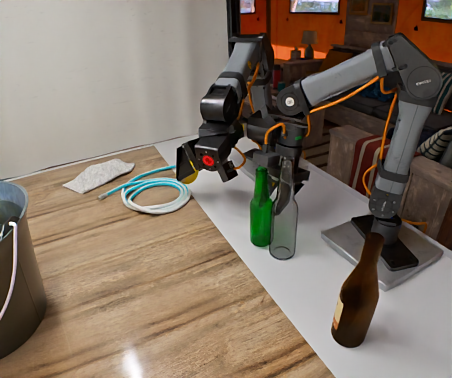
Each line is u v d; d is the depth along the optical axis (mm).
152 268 708
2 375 482
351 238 734
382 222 663
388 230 664
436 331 520
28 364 503
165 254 747
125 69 1178
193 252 748
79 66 1093
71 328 571
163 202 944
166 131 1363
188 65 1272
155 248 767
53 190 1044
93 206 944
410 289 610
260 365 499
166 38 1191
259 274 678
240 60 724
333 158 1934
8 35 951
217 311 599
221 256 732
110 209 925
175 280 674
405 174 597
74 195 1007
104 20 1066
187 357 518
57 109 1129
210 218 864
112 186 1045
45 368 498
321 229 798
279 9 5156
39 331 564
